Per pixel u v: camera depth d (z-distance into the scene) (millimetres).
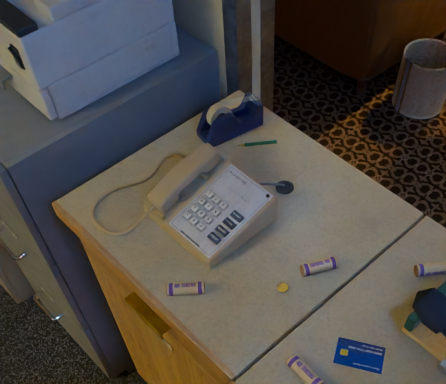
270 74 1408
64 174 1231
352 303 1022
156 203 1082
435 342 959
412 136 2661
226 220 1067
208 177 1120
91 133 1214
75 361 2035
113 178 1199
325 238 1105
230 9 1203
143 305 1170
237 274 1060
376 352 966
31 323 2124
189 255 1085
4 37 1073
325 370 950
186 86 1326
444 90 2632
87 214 1145
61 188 1250
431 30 2789
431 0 2619
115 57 1188
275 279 1053
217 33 1290
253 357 965
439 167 2548
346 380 940
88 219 1137
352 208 1146
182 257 1083
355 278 1052
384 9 2395
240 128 1251
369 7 2397
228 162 1125
